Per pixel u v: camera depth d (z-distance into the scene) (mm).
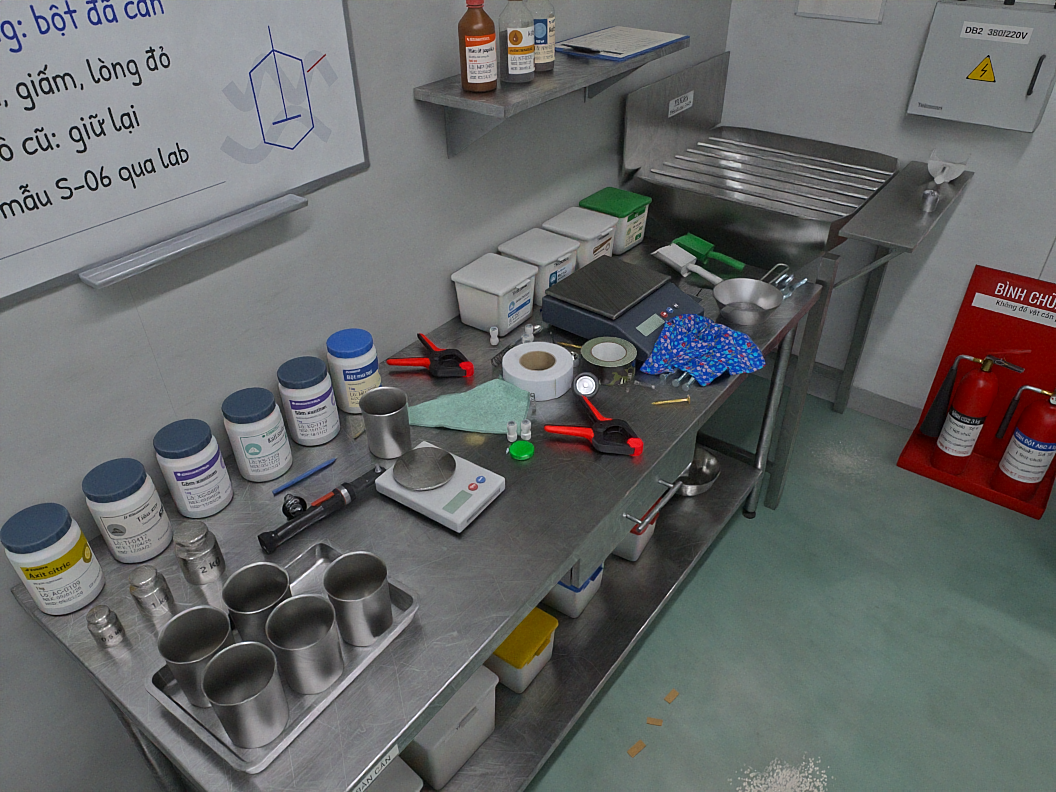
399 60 1516
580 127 2104
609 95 2164
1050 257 2348
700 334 1794
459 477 1400
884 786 1818
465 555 1295
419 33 1532
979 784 1819
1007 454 2539
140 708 1073
